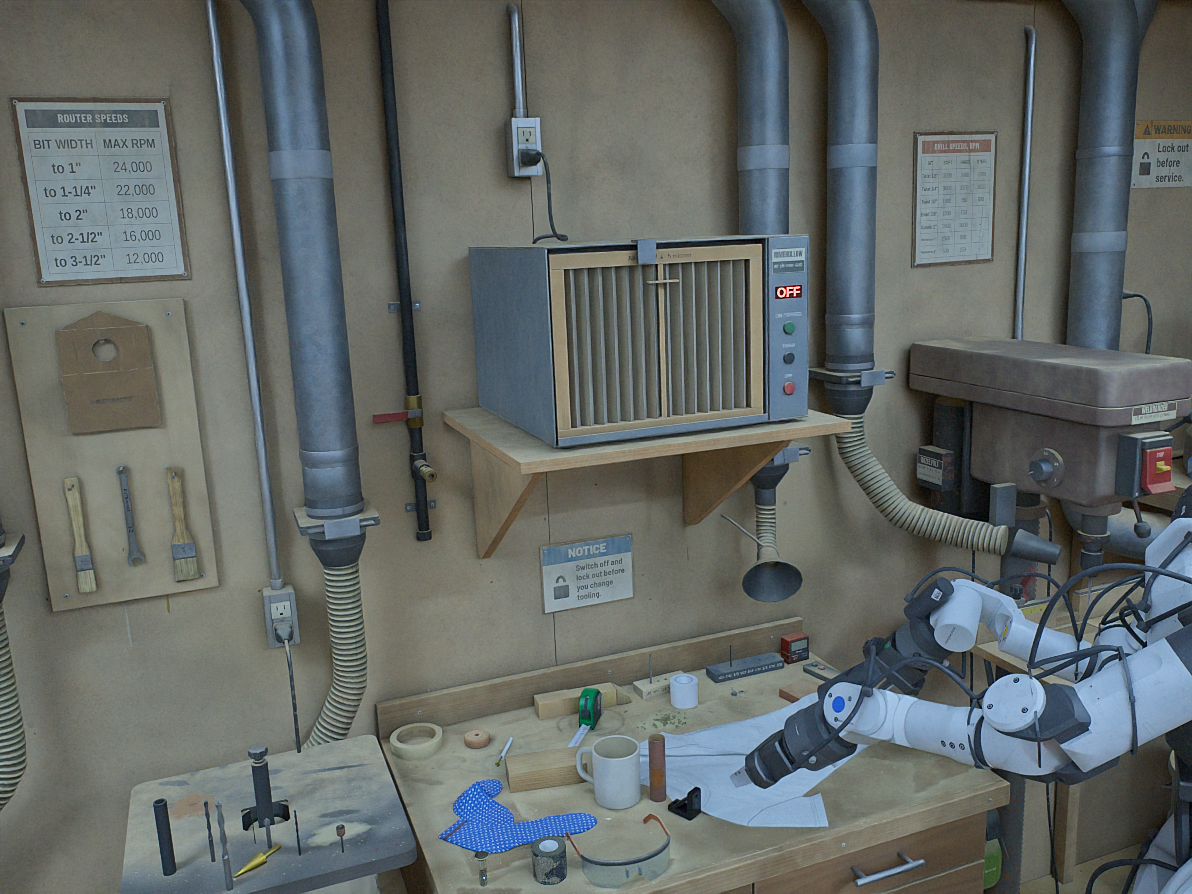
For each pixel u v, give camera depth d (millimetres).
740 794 1732
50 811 1799
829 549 2334
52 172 1619
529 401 1614
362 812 1598
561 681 2106
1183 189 2541
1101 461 1864
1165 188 2518
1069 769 1210
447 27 1809
